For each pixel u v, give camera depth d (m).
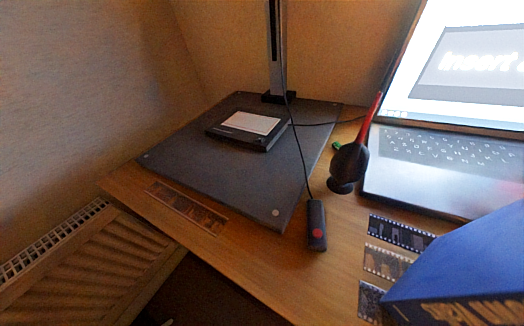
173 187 0.297
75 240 0.406
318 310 0.162
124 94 0.476
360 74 0.400
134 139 0.535
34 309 0.382
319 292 0.172
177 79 0.595
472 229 0.141
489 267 0.088
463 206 0.205
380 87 0.390
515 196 0.207
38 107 0.354
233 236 0.223
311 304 0.166
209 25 0.494
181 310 0.761
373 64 0.376
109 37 0.414
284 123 0.352
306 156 0.293
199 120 0.430
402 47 0.267
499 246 0.096
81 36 0.375
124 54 0.449
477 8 0.216
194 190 0.273
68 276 0.422
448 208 0.205
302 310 0.164
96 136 0.451
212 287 0.812
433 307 0.106
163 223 0.248
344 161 0.207
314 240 0.194
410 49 0.264
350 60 0.391
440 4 0.227
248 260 0.200
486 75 0.246
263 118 0.379
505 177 0.227
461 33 0.233
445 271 0.117
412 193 0.225
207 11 0.469
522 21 0.208
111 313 0.554
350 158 0.199
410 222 0.212
